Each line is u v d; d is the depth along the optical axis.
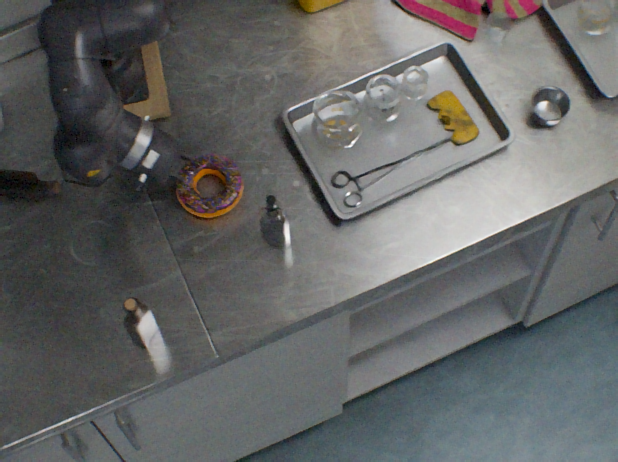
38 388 1.613
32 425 1.589
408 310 2.181
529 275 2.231
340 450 2.470
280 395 2.070
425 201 1.725
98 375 1.620
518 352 2.555
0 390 1.612
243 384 1.915
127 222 1.722
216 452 2.227
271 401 2.078
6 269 1.694
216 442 2.162
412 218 1.714
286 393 2.075
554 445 2.460
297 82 1.820
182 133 1.786
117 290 1.675
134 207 1.733
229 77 1.828
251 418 2.120
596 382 2.518
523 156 1.754
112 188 1.748
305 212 1.722
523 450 2.457
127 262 1.694
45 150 1.780
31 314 1.662
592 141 1.763
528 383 2.523
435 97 1.791
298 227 1.712
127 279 1.682
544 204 1.718
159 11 1.399
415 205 1.723
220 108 1.803
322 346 1.922
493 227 1.704
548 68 1.822
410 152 1.760
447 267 1.959
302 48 1.848
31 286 1.681
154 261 1.694
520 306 2.367
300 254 1.693
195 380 1.788
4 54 1.833
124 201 1.738
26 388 1.613
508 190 1.730
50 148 1.781
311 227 1.711
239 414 2.062
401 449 2.467
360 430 2.488
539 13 1.869
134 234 1.713
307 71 1.829
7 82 1.837
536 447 2.459
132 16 1.387
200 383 1.812
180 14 1.884
